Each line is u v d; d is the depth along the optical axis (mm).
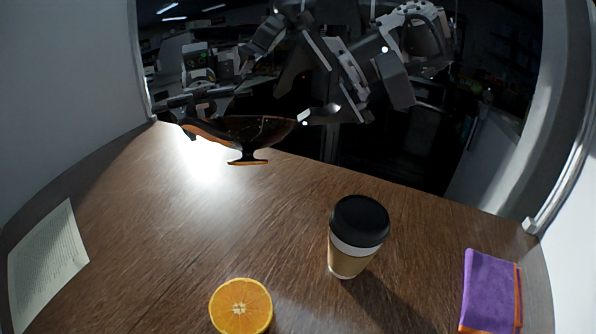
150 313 188
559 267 125
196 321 192
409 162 1979
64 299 151
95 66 462
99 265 226
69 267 202
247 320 176
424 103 1750
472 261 226
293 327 195
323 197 378
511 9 1468
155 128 683
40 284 144
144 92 681
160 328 174
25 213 263
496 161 606
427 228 305
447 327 166
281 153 507
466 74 2815
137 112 700
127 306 186
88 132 522
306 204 363
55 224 268
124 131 669
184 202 363
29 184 311
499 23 1764
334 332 188
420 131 1906
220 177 428
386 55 164
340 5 426
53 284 160
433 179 1735
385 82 155
